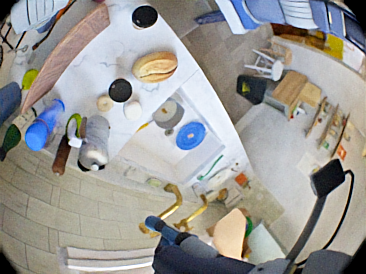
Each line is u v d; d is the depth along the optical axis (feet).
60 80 0.892
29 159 0.744
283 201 4.112
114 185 1.753
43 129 0.631
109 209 1.341
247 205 5.036
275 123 5.947
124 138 1.647
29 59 0.525
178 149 3.175
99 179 1.586
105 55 1.007
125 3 0.749
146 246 1.264
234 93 5.986
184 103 2.520
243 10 0.777
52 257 0.340
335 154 2.797
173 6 2.404
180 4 2.415
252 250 2.546
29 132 0.504
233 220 2.405
